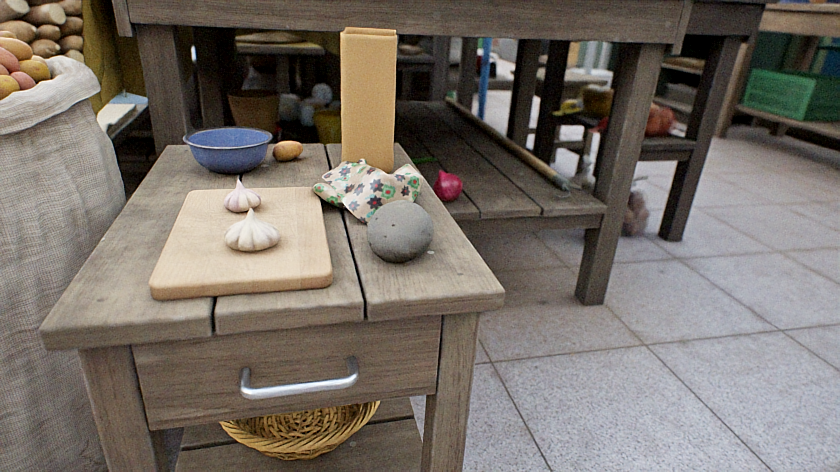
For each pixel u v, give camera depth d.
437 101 2.396
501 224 1.264
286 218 0.598
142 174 2.181
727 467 0.960
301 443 0.688
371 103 0.757
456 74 3.202
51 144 0.666
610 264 1.385
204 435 0.784
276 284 0.480
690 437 1.020
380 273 0.527
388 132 0.776
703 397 1.126
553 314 1.385
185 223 0.571
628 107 1.201
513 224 1.272
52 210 0.660
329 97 2.206
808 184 2.536
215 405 0.504
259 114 1.503
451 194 1.228
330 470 0.739
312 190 0.660
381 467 0.748
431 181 1.391
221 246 0.527
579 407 1.077
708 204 2.213
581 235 1.857
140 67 1.160
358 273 0.541
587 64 3.756
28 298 0.653
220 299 0.469
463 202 1.265
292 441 0.688
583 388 1.130
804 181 2.577
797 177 2.632
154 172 0.759
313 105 2.094
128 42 1.108
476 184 1.389
